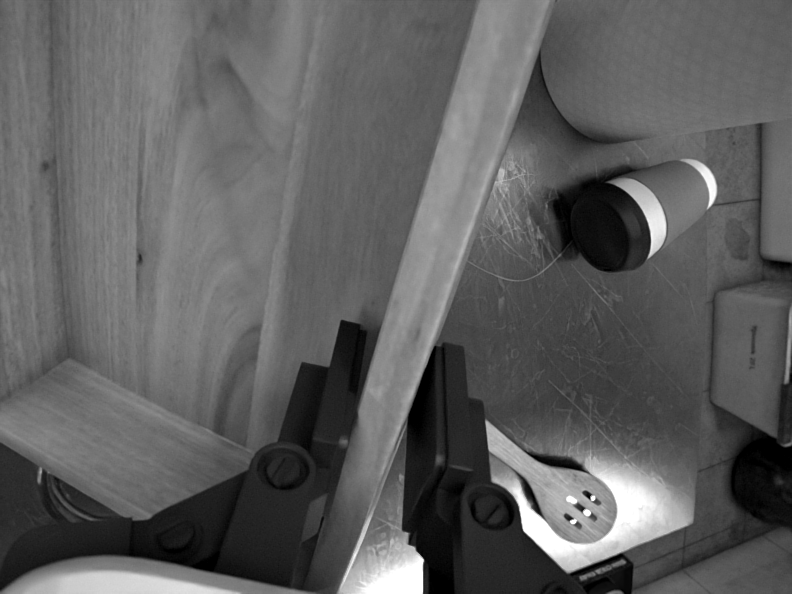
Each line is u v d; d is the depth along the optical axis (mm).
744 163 1417
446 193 80
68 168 157
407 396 99
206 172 141
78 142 151
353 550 125
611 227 325
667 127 292
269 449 92
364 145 124
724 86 227
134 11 127
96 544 77
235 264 150
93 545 76
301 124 126
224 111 131
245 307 156
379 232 132
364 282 139
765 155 1413
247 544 76
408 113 117
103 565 56
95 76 139
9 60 129
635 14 250
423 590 100
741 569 1604
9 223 149
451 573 95
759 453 1540
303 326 152
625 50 265
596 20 280
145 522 83
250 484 85
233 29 121
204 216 147
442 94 113
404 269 88
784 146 1352
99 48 135
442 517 93
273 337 157
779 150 1369
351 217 133
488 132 74
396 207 128
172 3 123
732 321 1402
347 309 144
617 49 270
